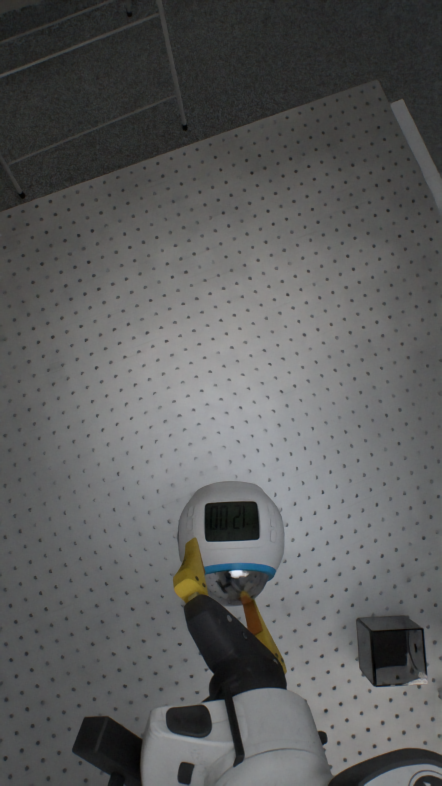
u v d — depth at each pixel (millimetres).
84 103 1875
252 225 949
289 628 856
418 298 940
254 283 935
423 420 910
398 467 897
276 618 858
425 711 845
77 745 426
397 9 1963
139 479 882
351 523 882
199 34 1926
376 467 896
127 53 1907
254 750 359
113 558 863
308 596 864
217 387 907
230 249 942
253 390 908
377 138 980
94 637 846
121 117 1737
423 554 879
